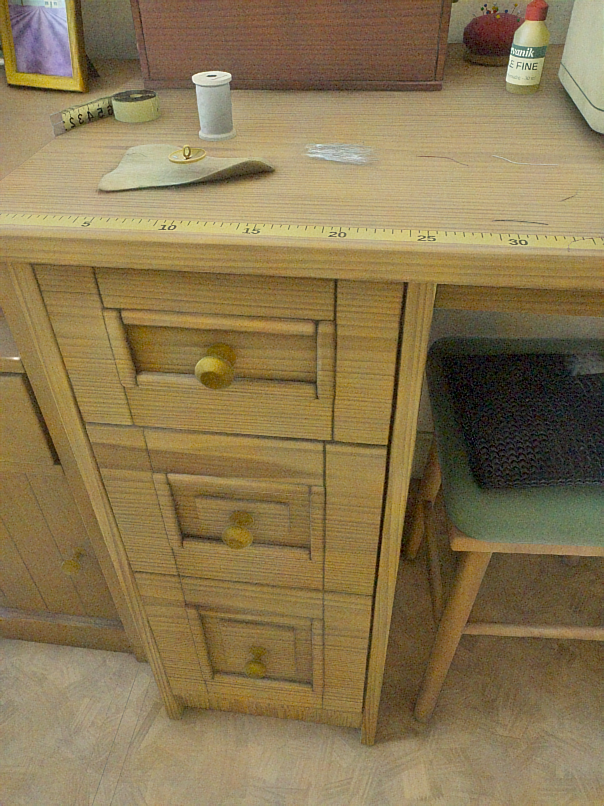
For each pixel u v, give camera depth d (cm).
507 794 80.2
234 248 35.9
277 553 58.6
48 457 65.5
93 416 50.3
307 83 58.4
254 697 79.6
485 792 80.4
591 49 46.9
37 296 43.6
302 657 72.7
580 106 48.6
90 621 89.7
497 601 101.0
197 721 87.7
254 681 76.4
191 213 38.6
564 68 53.9
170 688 81.8
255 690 78.2
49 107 63.1
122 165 44.4
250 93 58.5
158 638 72.8
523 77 55.7
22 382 59.1
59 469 67.2
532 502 58.5
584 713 87.6
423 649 95.1
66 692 91.1
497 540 59.3
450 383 71.3
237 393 46.4
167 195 40.7
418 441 115.4
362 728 81.9
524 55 54.7
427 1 53.3
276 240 35.6
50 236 37.0
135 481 54.9
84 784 81.8
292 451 50.0
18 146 54.4
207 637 72.6
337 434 48.1
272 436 49.9
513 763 82.9
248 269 36.7
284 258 35.9
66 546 79.2
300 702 78.8
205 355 45.7
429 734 85.9
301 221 37.4
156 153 45.8
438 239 35.3
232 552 59.4
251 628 68.9
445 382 72.7
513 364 69.0
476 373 68.3
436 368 75.2
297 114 53.3
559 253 33.9
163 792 81.1
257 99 56.9
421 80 57.3
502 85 59.0
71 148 47.9
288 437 49.8
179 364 46.6
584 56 48.5
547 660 93.5
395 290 39.5
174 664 76.5
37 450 65.0
